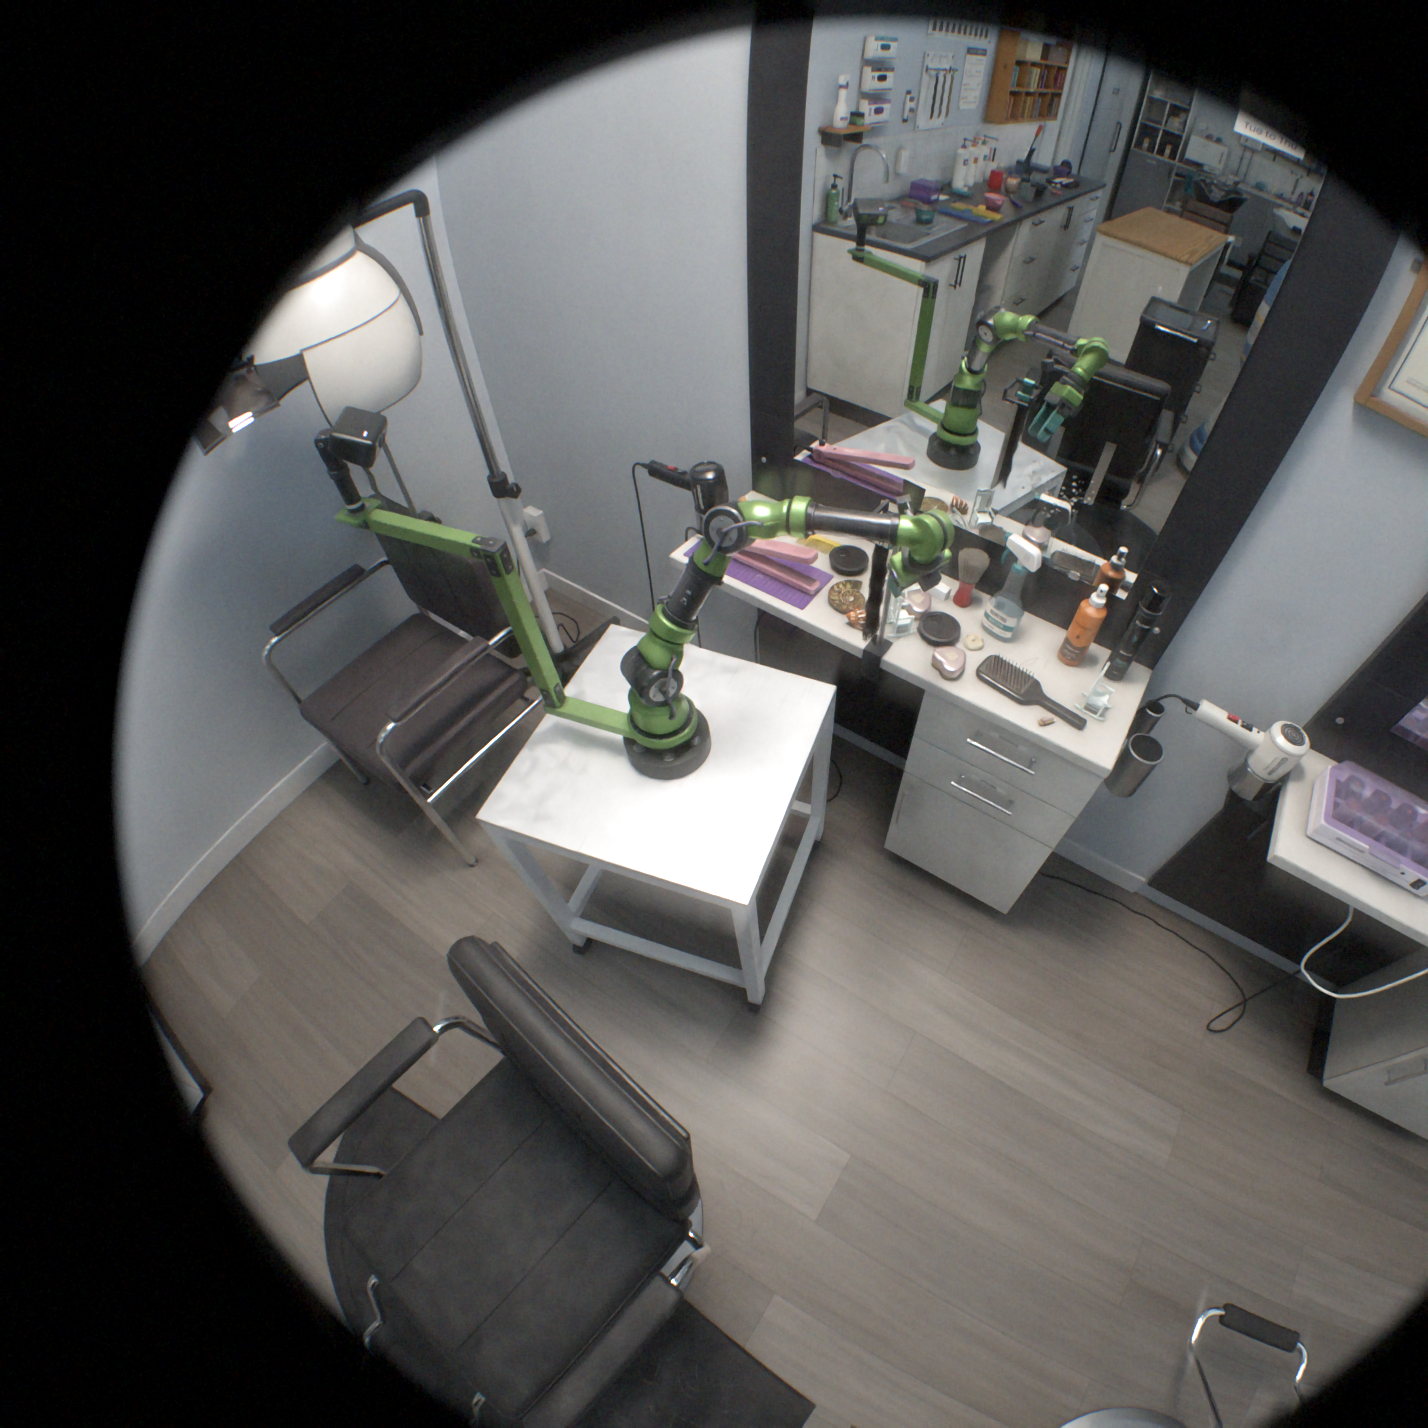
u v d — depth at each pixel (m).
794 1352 1.363
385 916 1.808
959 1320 1.432
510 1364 0.905
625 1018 1.743
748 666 1.491
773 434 1.526
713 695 1.434
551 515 2.263
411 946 1.771
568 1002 1.747
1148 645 1.432
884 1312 1.429
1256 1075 1.825
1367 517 1.044
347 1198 1.390
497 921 1.846
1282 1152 1.706
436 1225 1.004
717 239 1.255
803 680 1.486
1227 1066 1.834
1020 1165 1.643
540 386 1.819
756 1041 1.750
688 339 1.472
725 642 2.288
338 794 2.002
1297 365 0.923
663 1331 1.349
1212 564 1.229
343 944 1.745
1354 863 1.235
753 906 1.236
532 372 1.791
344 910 1.799
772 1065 1.720
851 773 2.266
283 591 1.660
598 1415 1.227
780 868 2.039
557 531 2.316
